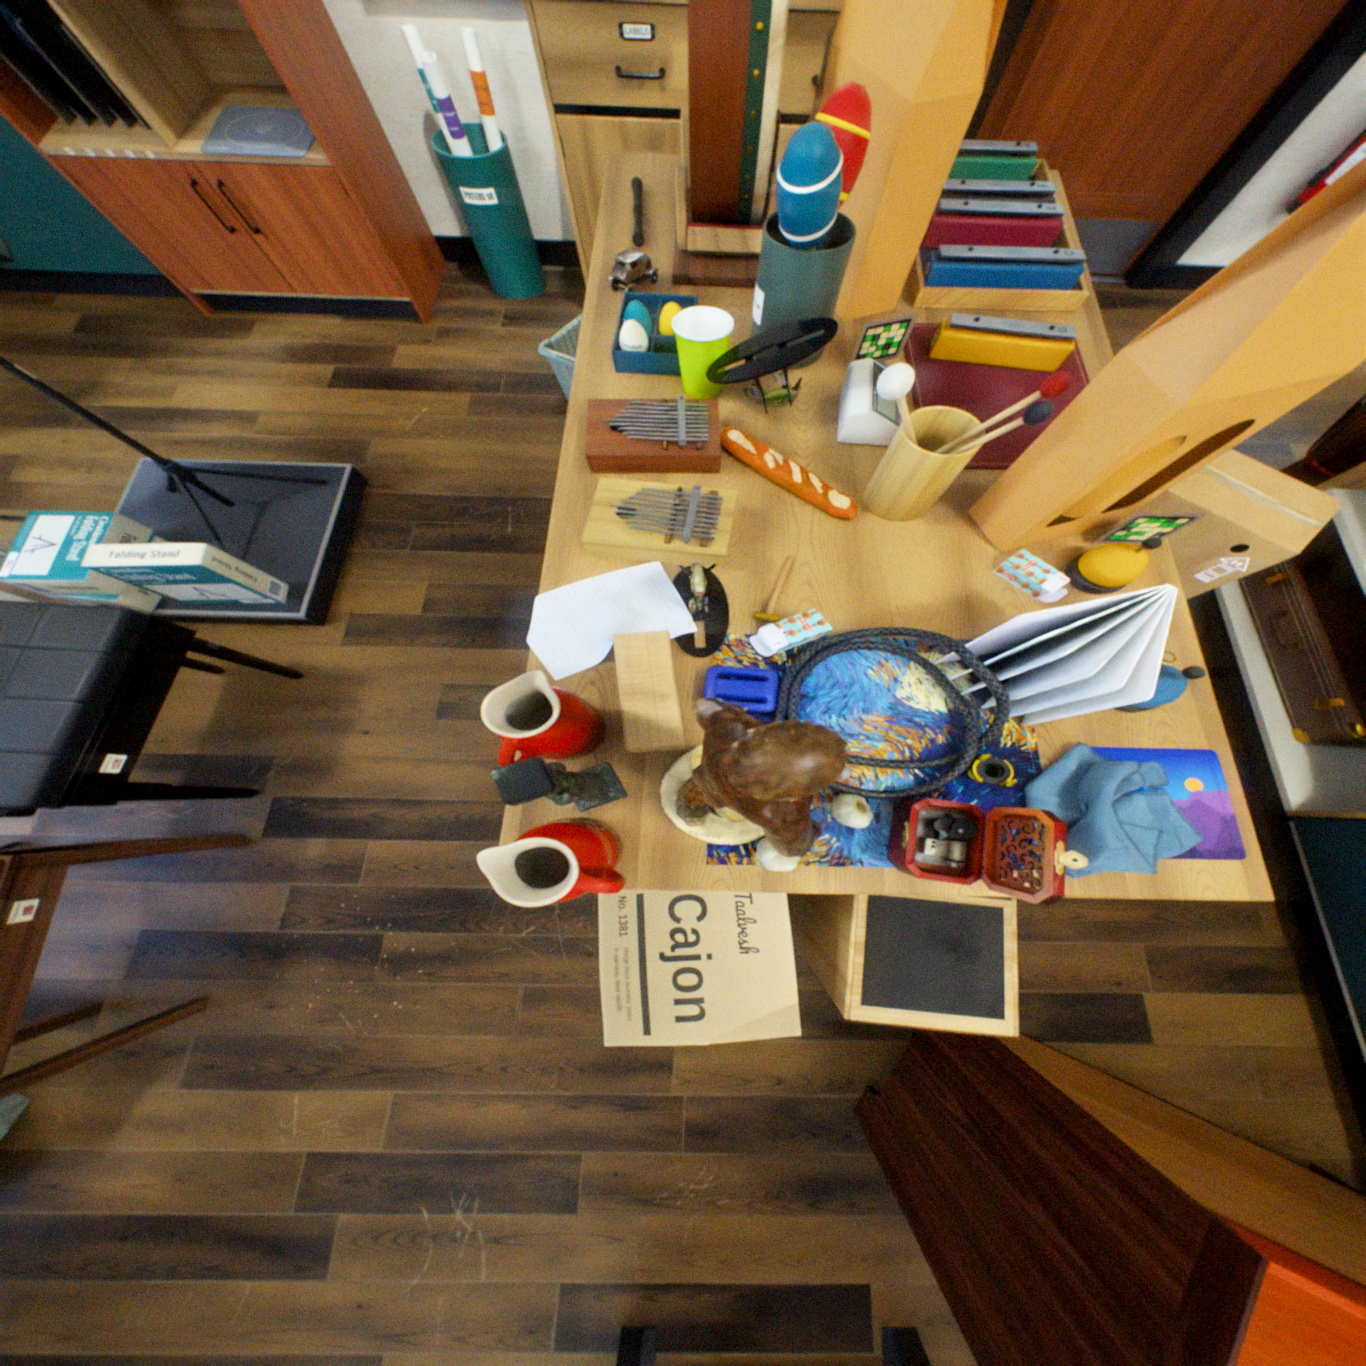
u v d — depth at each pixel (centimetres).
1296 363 35.9
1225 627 145.3
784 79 121.1
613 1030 70.8
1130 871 46.6
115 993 114.6
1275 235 29.6
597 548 55.7
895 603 56.7
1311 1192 82.8
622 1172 106.6
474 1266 101.3
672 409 59.3
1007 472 53.1
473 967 117.9
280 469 151.1
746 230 68.5
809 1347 98.7
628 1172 106.6
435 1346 97.5
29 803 83.3
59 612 93.1
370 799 129.3
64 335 176.1
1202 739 52.5
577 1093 110.7
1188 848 48.1
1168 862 48.6
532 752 41.4
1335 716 120.7
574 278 191.2
